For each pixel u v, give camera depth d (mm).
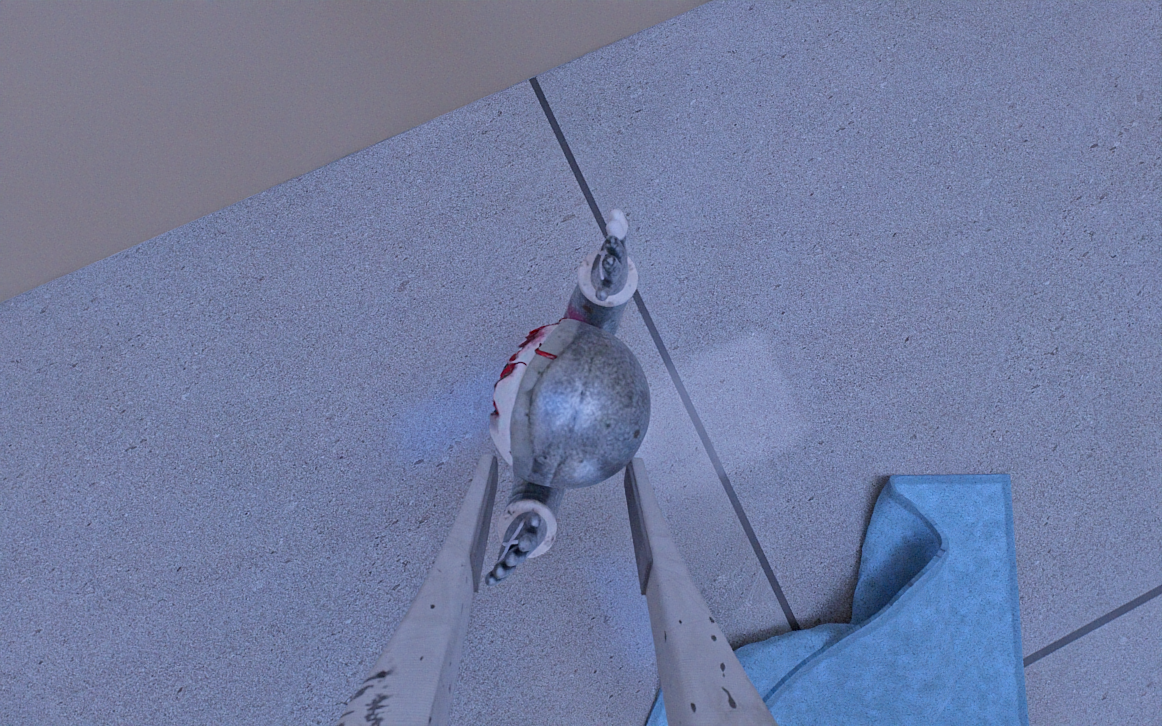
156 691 219
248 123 194
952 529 233
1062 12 258
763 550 232
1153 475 240
